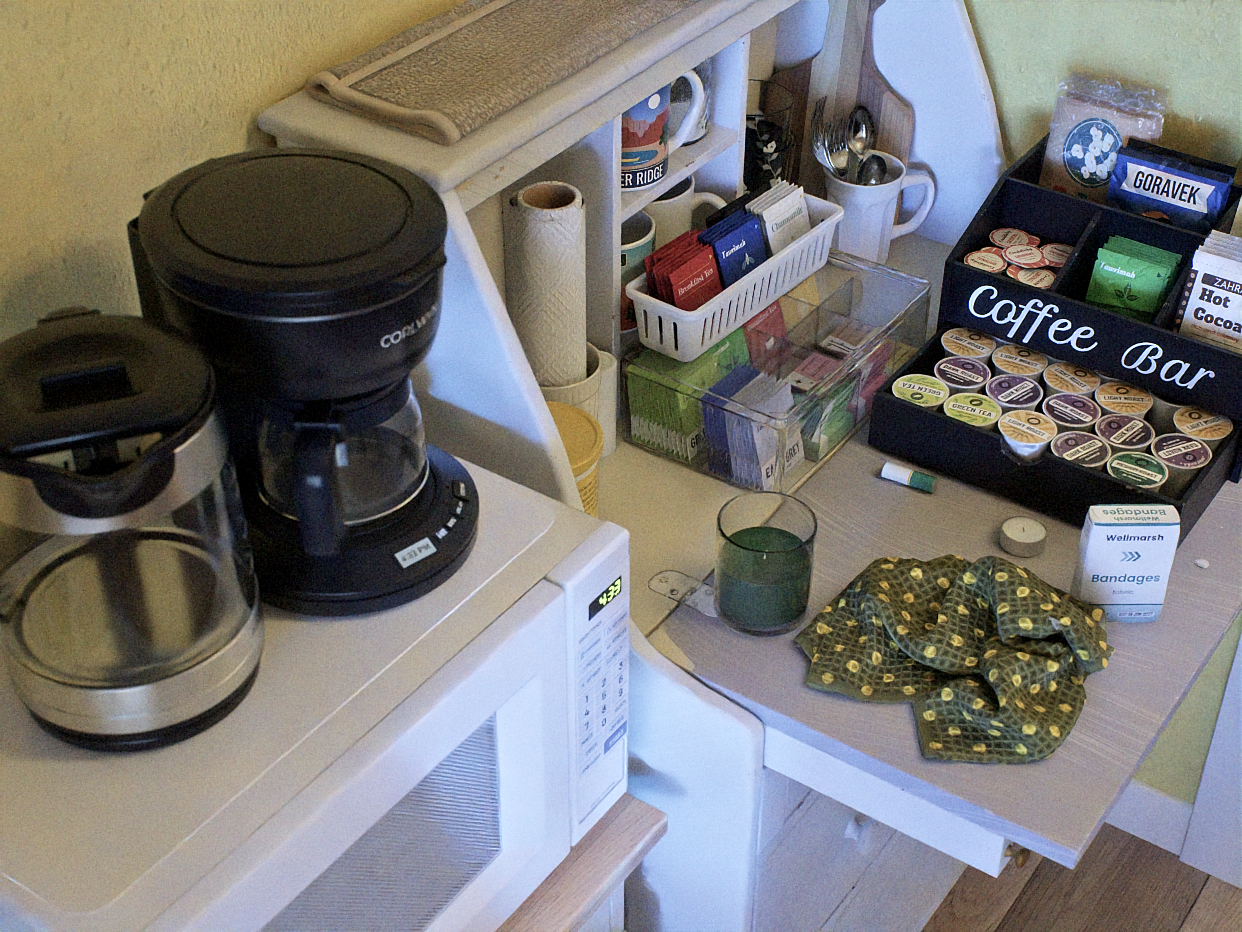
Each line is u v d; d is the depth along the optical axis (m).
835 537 1.599
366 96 1.371
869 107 1.937
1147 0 1.788
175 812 1.091
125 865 1.058
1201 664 1.477
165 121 1.319
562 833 1.387
